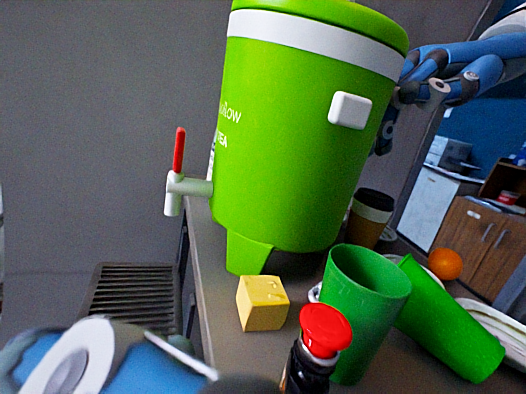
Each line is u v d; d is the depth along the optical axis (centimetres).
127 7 55.8
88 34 55.6
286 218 32.7
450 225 238.9
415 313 31.3
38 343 11.0
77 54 56.1
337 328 19.5
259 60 28.6
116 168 65.6
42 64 55.4
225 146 33.9
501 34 44.4
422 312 31.1
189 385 8.2
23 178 61.1
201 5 59.2
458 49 39.8
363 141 32.3
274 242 33.9
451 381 30.6
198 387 8.1
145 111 63.1
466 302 41.1
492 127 267.8
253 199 32.7
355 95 27.5
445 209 247.1
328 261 25.7
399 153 90.5
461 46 40.1
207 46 62.3
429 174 264.1
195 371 97.4
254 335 28.8
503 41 42.3
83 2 54.0
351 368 25.4
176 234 76.4
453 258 47.2
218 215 36.7
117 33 56.7
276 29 27.0
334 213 35.0
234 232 34.9
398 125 86.3
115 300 44.1
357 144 31.7
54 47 55.0
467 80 38.6
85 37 55.6
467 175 263.8
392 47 28.8
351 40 26.3
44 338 11.2
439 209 252.1
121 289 43.7
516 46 42.8
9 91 55.8
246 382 7.4
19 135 58.3
